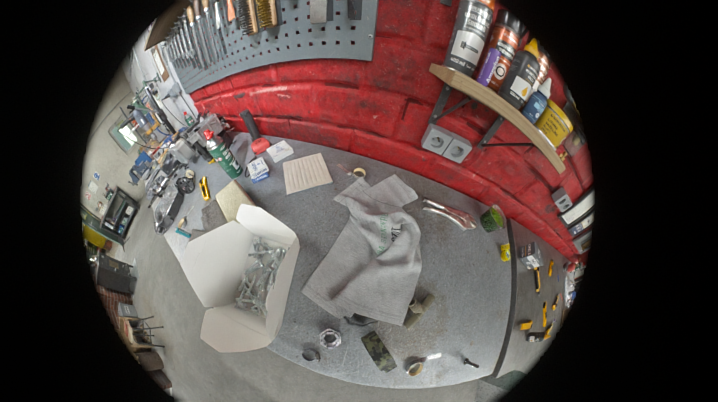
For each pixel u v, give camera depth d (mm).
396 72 245
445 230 348
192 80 352
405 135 386
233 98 462
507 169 262
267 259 309
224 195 337
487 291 234
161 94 475
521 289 194
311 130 514
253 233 326
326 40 207
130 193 1113
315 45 223
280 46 234
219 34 174
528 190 241
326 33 191
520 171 230
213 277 200
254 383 464
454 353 160
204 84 376
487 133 231
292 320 239
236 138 599
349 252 323
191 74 318
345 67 277
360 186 425
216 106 530
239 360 578
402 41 177
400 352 192
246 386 421
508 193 324
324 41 224
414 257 297
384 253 300
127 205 969
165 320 538
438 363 155
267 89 399
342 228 358
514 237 309
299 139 581
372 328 231
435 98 253
